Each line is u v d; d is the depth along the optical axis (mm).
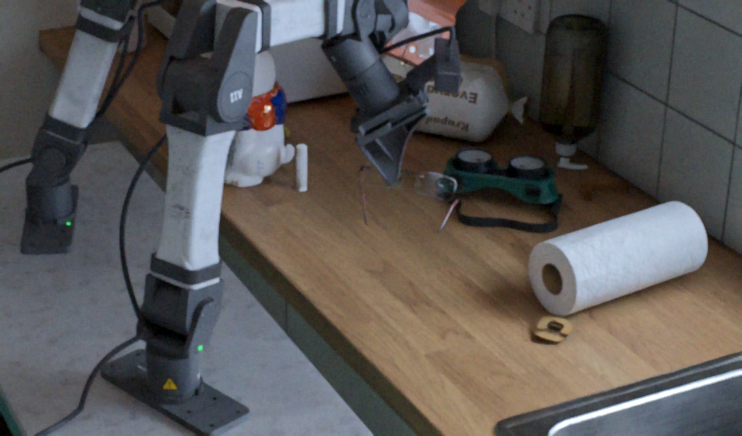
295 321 2335
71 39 3061
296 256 2331
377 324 2170
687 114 2403
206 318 1951
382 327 2163
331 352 2245
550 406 1999
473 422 1972
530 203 2496
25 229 2367
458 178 2462
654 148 2489
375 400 2150
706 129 2372
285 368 2072
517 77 2791
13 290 2231
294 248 2352
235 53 1851
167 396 1975
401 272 2296
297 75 2771
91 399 2000
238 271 2492
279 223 2420
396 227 2417
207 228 1934
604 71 2567
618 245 2186
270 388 2030
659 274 2227
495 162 2496
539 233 2409
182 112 1905
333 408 1994
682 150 2430
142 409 1983
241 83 1875
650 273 2214
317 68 2784
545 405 2008
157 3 2278
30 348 2101
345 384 2224
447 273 2297
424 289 2255
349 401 2224
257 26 1870
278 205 2472
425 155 2641
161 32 3103
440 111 2647
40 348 2101
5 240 2358
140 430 1944
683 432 2071
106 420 1961
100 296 2222
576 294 2149
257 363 2081
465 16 2902
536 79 2740
